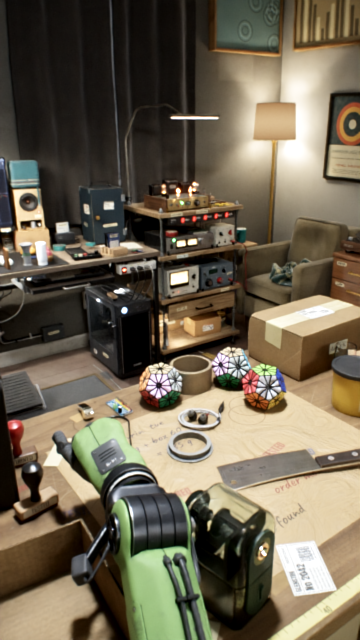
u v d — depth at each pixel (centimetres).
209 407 96.3
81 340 332.7
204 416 89.5
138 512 48.6
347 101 324.3
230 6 320.5
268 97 365.5
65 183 294.3
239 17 326.4
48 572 59.5
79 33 275.0
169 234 289.5
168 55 308.3
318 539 65.6
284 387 95.8
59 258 255.1
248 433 88.2
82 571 51.4
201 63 327.4
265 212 394.9
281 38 349.0
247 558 50.4
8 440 67.9
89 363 311.5
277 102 337.0
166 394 93.7
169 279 293.3
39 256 240.2
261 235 399.3
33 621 54.1
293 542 65.2
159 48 305.0
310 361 106.2
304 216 344.9
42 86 268.6
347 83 322.3
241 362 101.5
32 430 89.6
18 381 268.5
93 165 304.1
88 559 53.0
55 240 281.5
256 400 94.7
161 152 325.0
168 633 42.0
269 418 92.7
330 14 314.2
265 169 382.7
